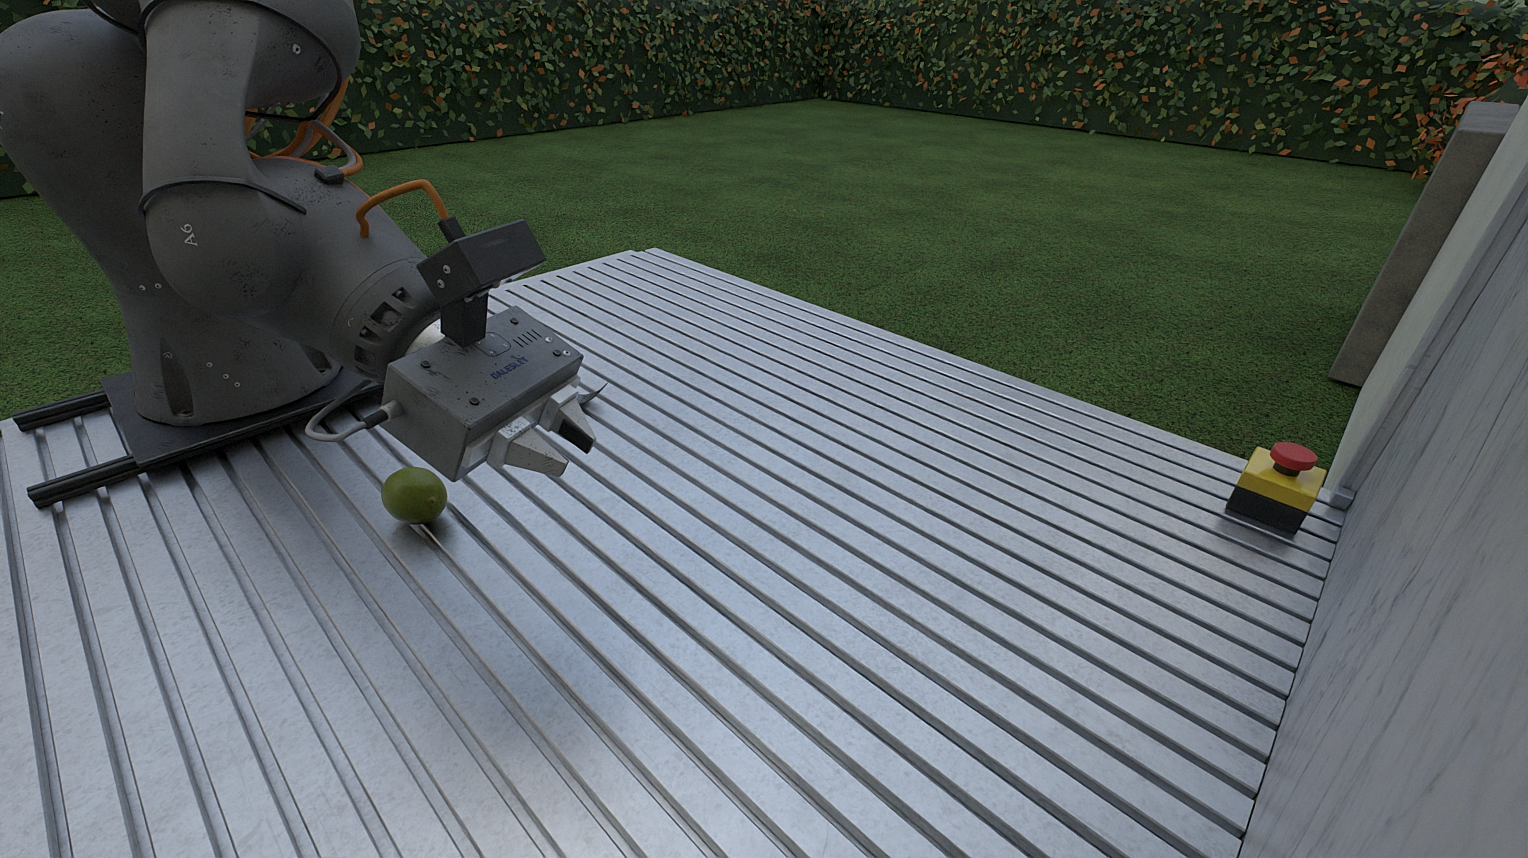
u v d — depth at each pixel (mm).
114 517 749
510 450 479
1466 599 295
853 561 690
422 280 491
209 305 452
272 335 867
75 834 457
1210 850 458
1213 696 570
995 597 651
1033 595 662
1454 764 231
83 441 874
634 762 513
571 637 618
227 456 832
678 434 886
